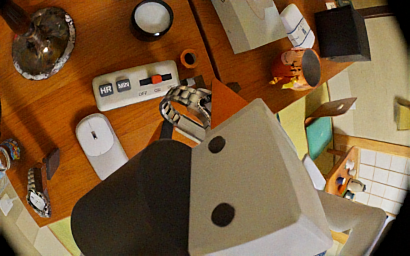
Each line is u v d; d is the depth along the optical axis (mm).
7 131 222
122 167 60
